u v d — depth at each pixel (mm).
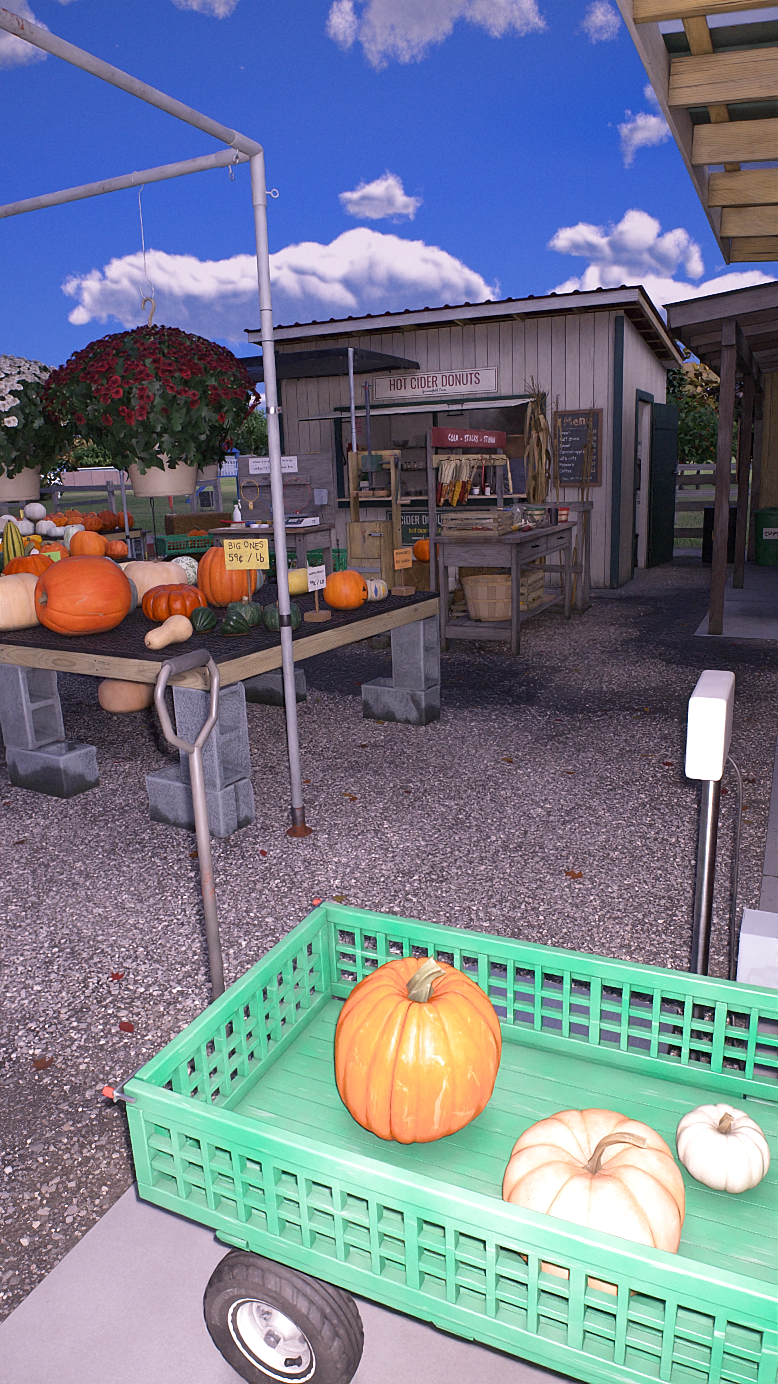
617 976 1448
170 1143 1196
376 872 3022
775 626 7064
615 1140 1106
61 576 3624
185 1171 1195
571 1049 1520
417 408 9266
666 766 3946
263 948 2568
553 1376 1299
